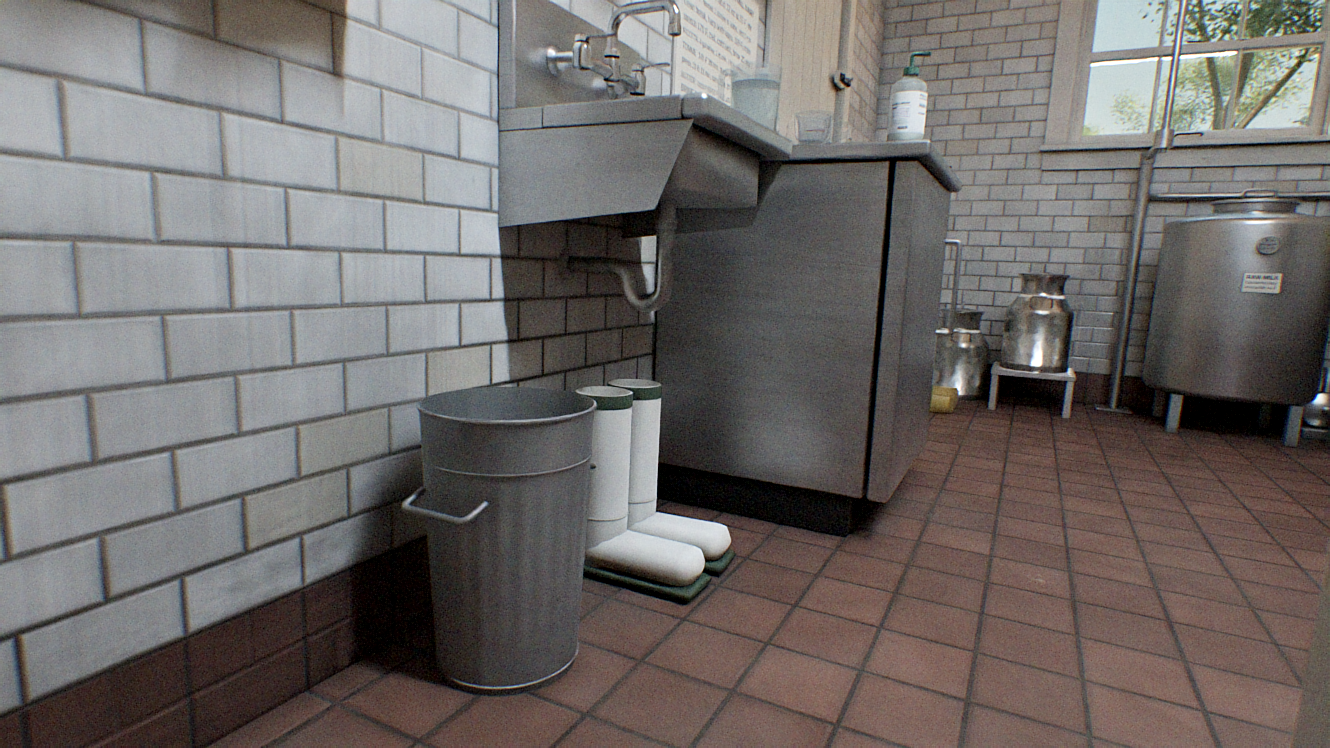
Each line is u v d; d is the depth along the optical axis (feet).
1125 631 4.082
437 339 3.738
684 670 3.522
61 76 2.211
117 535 2.486
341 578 3.353
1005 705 3.334
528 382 4.467
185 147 2.550
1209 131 10.551
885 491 5.139
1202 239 9.116
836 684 3.452
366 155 3.230
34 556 2.279
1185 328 9.335
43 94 2.176
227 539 2.840
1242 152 10.227
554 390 3.763
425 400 3.407
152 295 2.505
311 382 3.102
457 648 3.255
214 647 2.839
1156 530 5.765
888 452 5.093
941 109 12.018
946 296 12.343
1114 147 10.822
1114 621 4.197
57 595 2.346
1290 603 4.525
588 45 4.060
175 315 2.579
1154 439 9.105
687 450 5.844
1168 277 9.609
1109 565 5.020
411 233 3.509
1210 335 9.089
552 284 4.582
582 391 4.565
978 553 5.148
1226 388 9.020
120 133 2.367
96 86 2.294
